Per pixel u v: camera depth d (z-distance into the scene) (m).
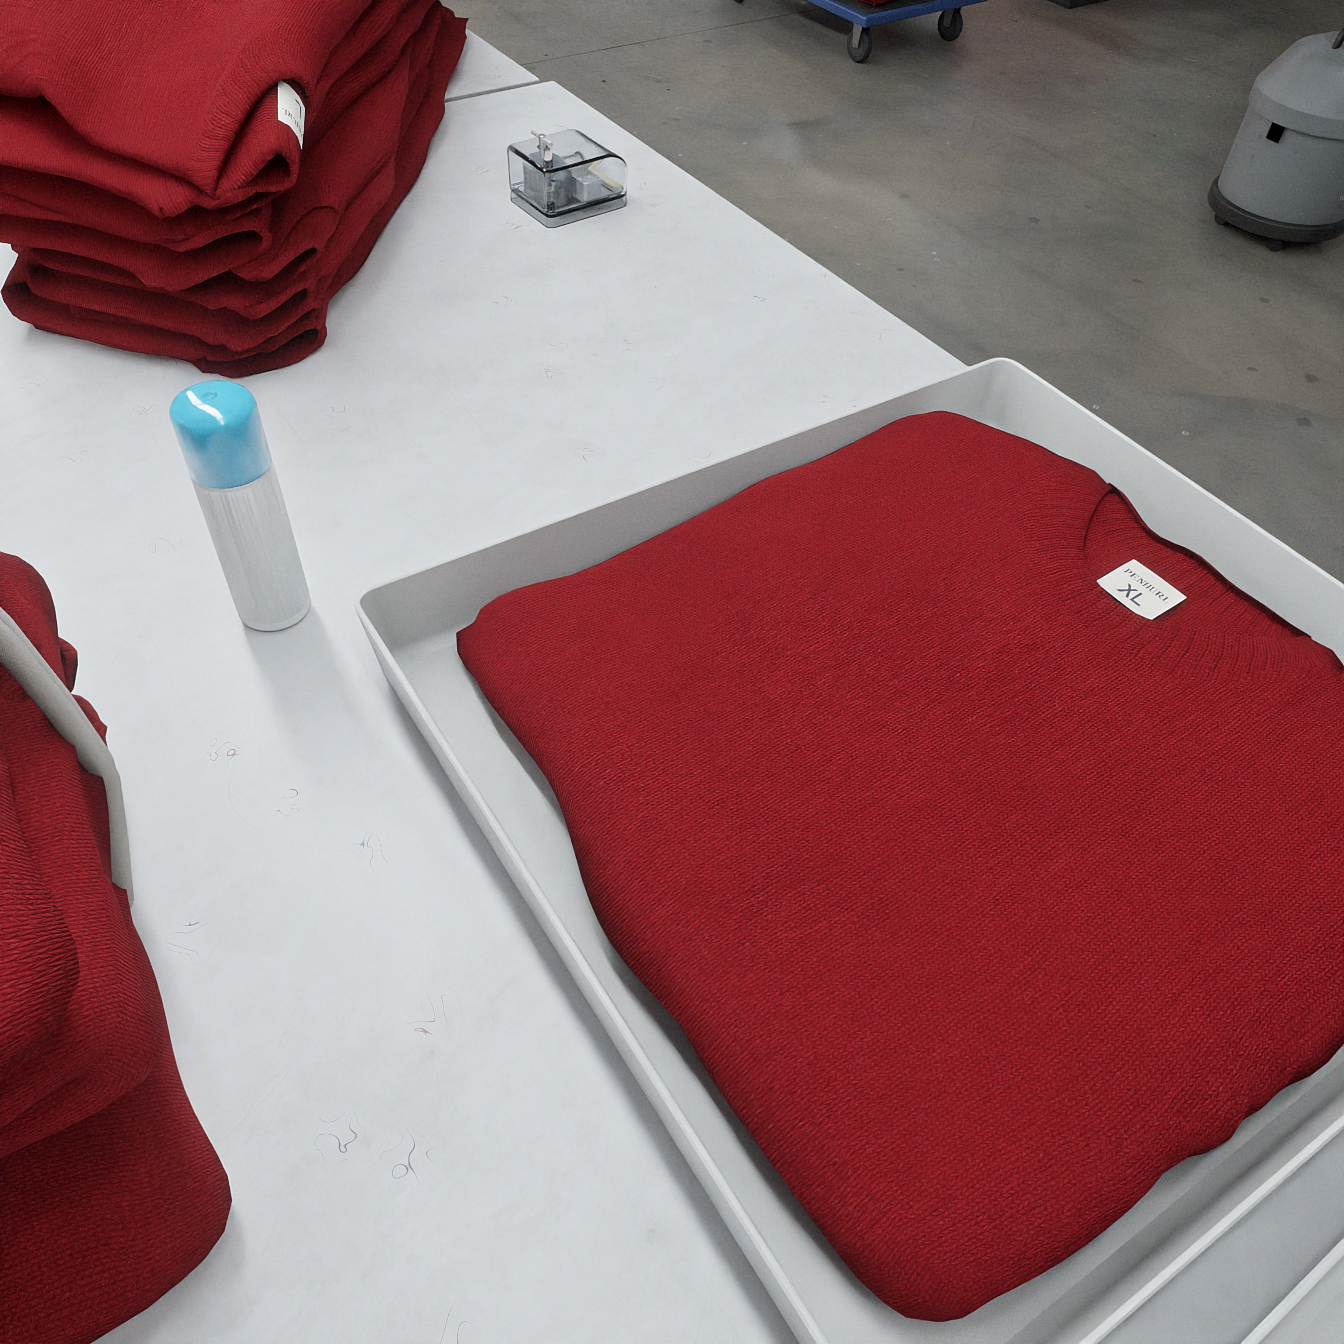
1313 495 2.174
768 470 0.643
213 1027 0.440
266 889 0.483
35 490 0.656
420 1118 0.420
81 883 0.351
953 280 2.693
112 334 0.745
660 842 0.455
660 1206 0.402
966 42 3.804
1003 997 0.413
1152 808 0.474
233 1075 0.428
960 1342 0.373
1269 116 2.665
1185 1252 0.352
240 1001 0.448
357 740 0.540
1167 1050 0.402
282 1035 0.439
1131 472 0.650
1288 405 2.383
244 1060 0.432
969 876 0.448
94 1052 0.320
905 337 0.806
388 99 0.838
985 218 2.921
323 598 0.604
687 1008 0.419
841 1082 0.390
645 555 0.574
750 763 0.482
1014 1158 0.374
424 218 0.901
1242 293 2.703
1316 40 2.617
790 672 0.521
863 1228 0.369
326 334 0.761
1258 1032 0.411
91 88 0.657
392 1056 0.435
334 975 0.457
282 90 0.660
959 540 0.587
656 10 3.904
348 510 0.654
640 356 0.777
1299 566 0.582
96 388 0.727
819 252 2.762
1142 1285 0.348
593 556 0.607
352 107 0.811
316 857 0.495
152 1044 0.337
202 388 0.502
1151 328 2.576
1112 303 2.647
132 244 0.700
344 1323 0.373
